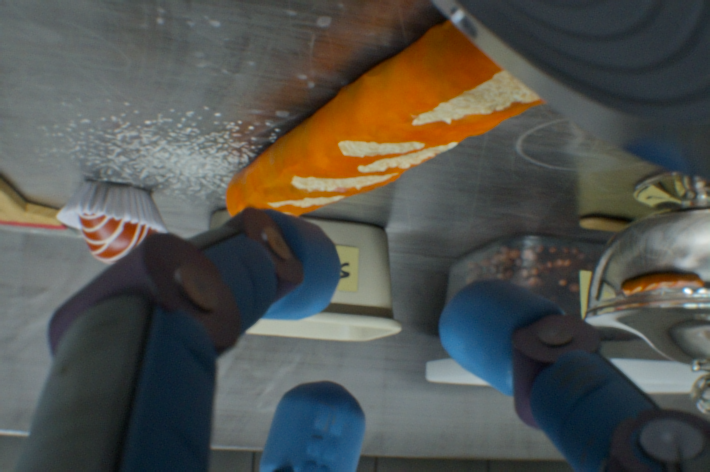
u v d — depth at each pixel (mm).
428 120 223
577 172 334
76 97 278
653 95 70
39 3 208
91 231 387
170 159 349
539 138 296
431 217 430
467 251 516
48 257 526
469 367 146
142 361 73
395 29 216
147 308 80
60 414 67
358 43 226
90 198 379
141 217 392
